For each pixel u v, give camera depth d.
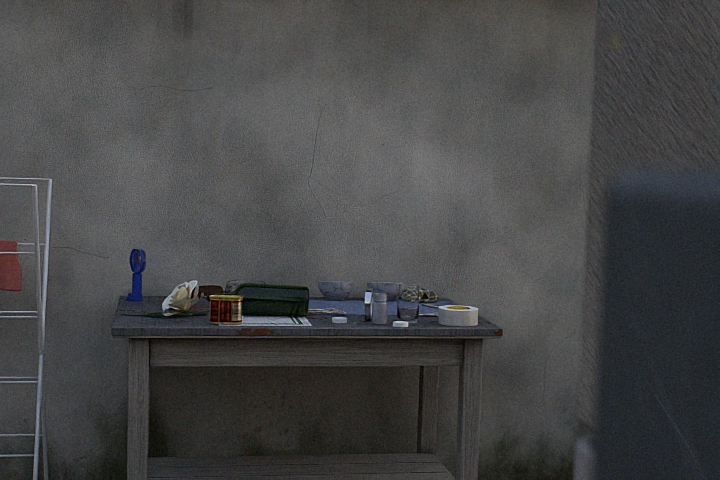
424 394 4.206
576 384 4.452
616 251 0.219
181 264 4.153
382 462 4.074
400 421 4.344
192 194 4.138
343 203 4.235
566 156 4.366
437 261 4.315
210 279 4.176
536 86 4.322
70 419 4.133
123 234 4.109
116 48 4.049
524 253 4.371
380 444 4.339
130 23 4.050
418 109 4.253
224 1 4.099
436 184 4.289
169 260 4.145
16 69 3.998
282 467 3.972
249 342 3.531
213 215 4.158
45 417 3.839
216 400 4.218
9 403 4.092
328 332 3.512
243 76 4.133
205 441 4.224
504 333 4.385
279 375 4.250
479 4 4.258
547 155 4.353
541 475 4.459
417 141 4.263
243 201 4.172
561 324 4.421
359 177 4.237
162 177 4.115
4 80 3.994
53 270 4.078
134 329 3.411
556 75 4.332
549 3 4.303
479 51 4.273
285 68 4.156
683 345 0.191
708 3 0.452
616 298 0.219
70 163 4.056
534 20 4.299
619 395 0.217
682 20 0.474
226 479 3.811
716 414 0.179
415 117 4.254
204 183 4.142
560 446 4.463
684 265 0.191
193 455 4.221
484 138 4.305
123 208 4.101
